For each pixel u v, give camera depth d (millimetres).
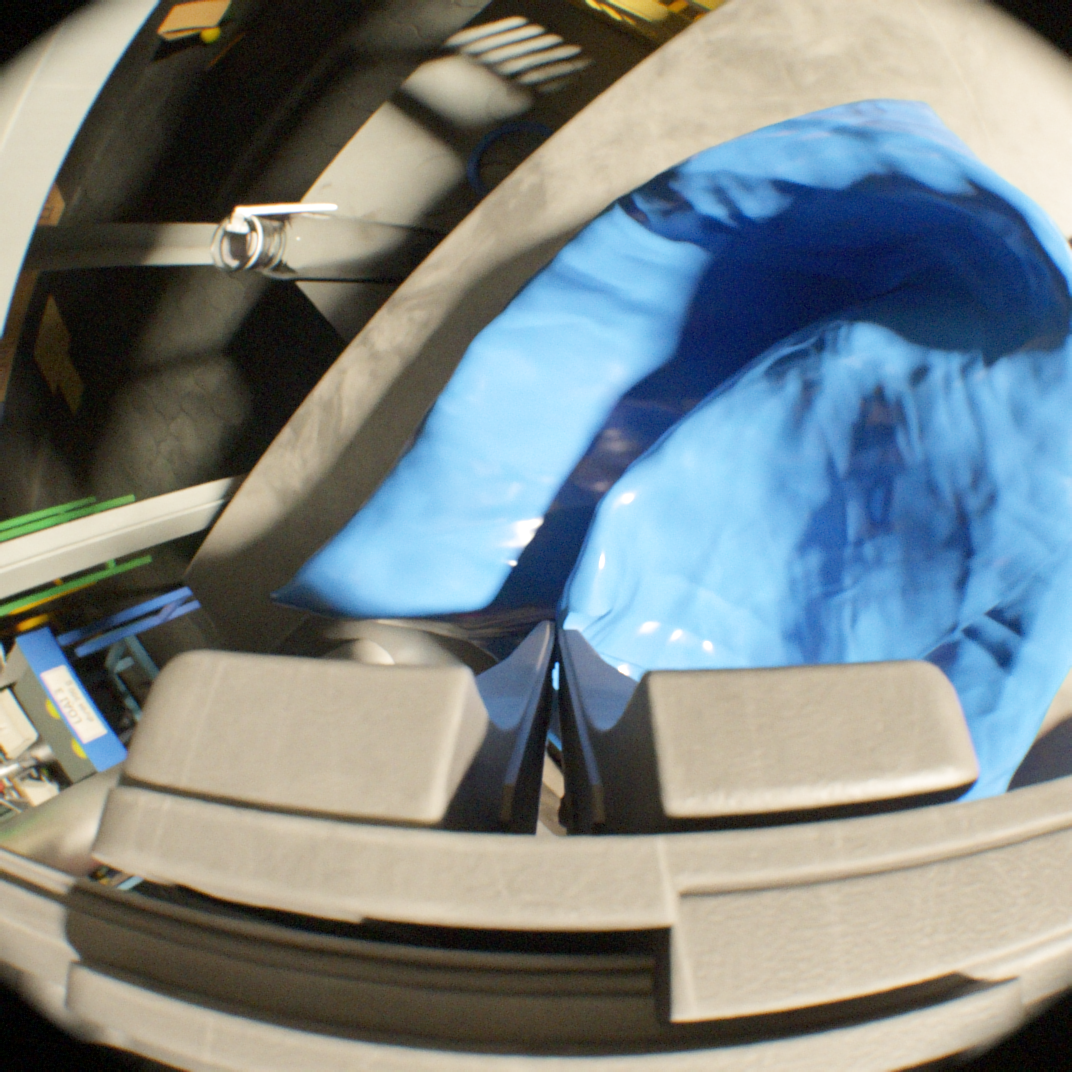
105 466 1978
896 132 93
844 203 109
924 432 110
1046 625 111
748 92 148
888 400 113
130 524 365
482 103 477
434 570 165
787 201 116
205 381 1544
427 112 504
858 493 131
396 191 549
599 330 175
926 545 124
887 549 133
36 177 107
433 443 176
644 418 180
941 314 115
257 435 1498
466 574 166
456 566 166
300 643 298
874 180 98
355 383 251
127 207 1541
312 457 276
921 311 118
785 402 131
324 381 259
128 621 2269
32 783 1355
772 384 132
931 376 107
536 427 177
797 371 128
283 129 1179
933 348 110
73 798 151
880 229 119
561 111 451
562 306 168
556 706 226
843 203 110
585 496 170
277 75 1136
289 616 322
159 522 350
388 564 166
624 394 181
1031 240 83
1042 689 119
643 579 156
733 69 146
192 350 1538
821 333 129
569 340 177
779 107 146
